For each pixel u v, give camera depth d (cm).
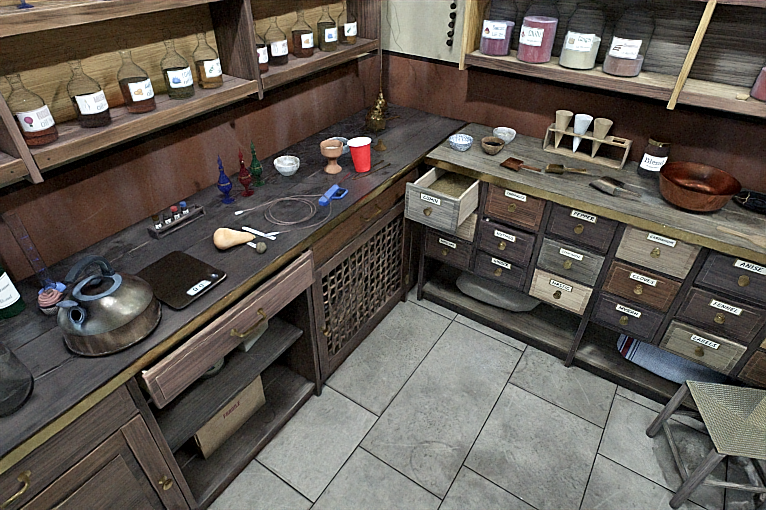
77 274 101.1
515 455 180.3
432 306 246.4
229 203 163.5
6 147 105.9
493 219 205.4
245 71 152.8
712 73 164.7
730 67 161.1
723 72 162.9
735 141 172.1
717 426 151.9
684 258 159.8
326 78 208.1
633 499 167.5
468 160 193.4
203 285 125.8
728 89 158.9
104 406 106.5
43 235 130.7
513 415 194.4
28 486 93.7
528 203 182.7
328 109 216.8
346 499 166.2
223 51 153.9
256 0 161.2
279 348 170.2
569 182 179.2
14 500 91.7
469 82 218.3
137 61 134.4
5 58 108.7
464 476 173.4
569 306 196.2
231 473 164.7
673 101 157.8
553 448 182.8
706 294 162.0
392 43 230.6
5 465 89.5
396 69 236.6
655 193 173.2
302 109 202.0
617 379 205.8
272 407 185.7
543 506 165.1
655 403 200.0
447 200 177.1
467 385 206.2
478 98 219.8
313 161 190.8
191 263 133.4
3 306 114.8
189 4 123.7
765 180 172.9
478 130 219.4
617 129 192.6
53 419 95.4
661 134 184.5
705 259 165.7
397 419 192.2
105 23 124.0
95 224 142.2
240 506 163.8
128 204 149.0
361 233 181.7
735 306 158.1
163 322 117.1
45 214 129.2
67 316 104.4
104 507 118.1
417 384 206.3
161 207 159.7
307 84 199.2
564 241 183.0
